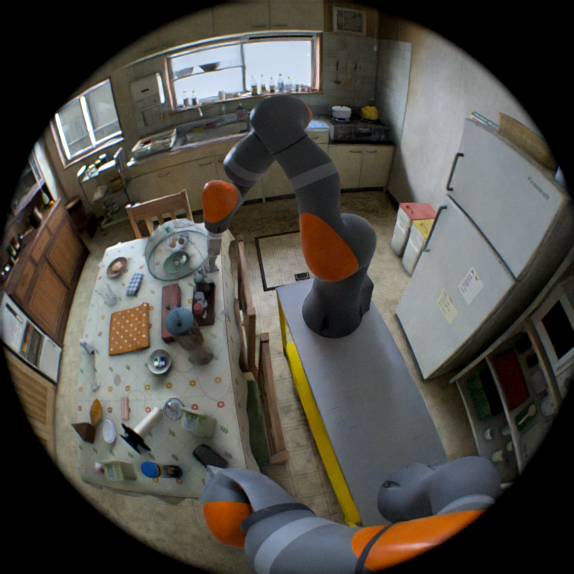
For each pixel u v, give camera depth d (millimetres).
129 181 2333
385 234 2349
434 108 1513
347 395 870
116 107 1723
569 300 568
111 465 564
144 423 707
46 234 1532
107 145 2020
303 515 251
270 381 751
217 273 1173
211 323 1000
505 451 950
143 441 677
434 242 1197
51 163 1790
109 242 2435
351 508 967
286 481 1197
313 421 1285
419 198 2179
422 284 1384
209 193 848
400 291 1959
